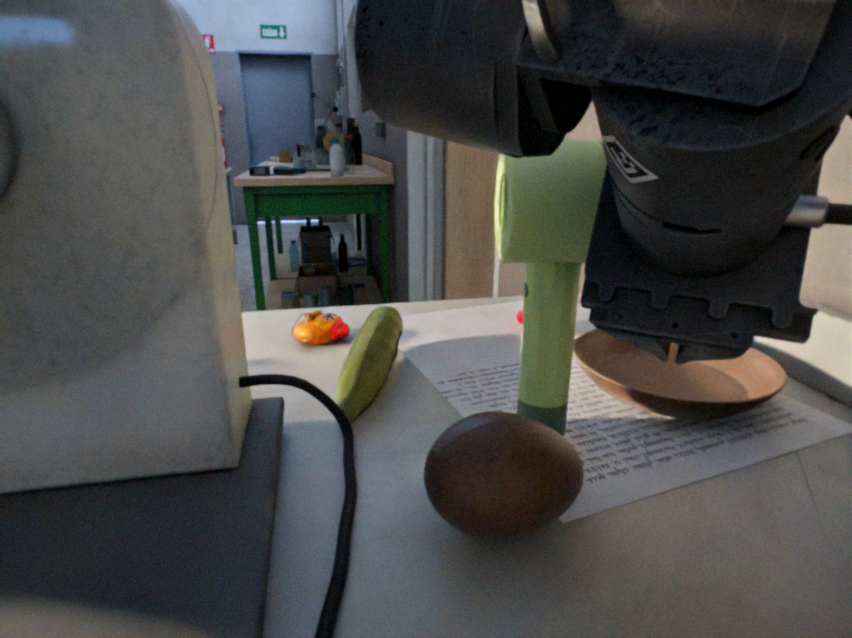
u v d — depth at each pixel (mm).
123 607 196
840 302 402
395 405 382
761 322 191
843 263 398
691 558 243
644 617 213
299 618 213
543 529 261
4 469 251
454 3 132
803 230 187
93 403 250
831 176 402
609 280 210
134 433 258
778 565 239
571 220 272
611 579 232
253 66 6450
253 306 3568
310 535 257
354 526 263
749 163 111
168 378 253
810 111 100
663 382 407
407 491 289
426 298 2403
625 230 197
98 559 218
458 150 2181
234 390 284
